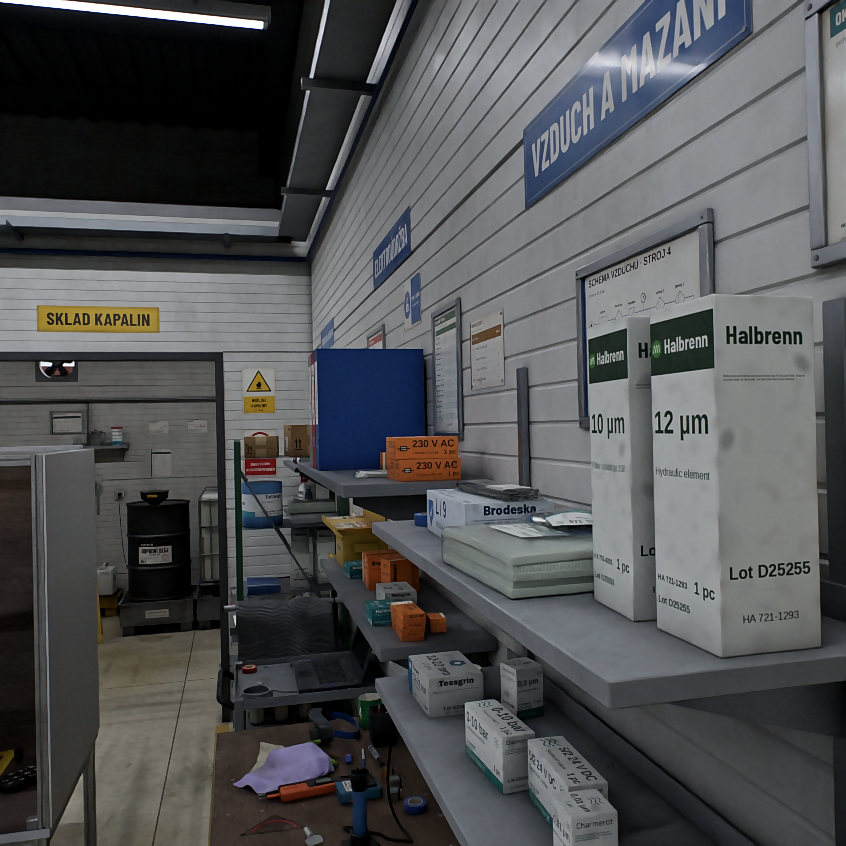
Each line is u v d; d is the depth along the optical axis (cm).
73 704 234.9
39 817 205.7
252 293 485.9
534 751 88.6
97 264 463.5
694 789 86.8
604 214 105.0
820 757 67.8
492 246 150.2
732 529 54.0
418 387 202.2
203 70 701.1
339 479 161.4
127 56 664.8
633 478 64.0
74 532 241.3
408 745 109.3
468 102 163.3
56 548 217.7
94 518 274.2
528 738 92.7
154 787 392.7
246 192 837.2
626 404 64.4
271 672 285.6
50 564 210.6
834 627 61.0
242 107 765.8
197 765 417.5
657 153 91.7
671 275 88.5
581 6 110.5
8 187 779.2
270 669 289.2
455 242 174.9
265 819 187.7
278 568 488.0
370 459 198.8
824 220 65.2
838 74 63.7
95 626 271.9
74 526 241.5
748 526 54.3
